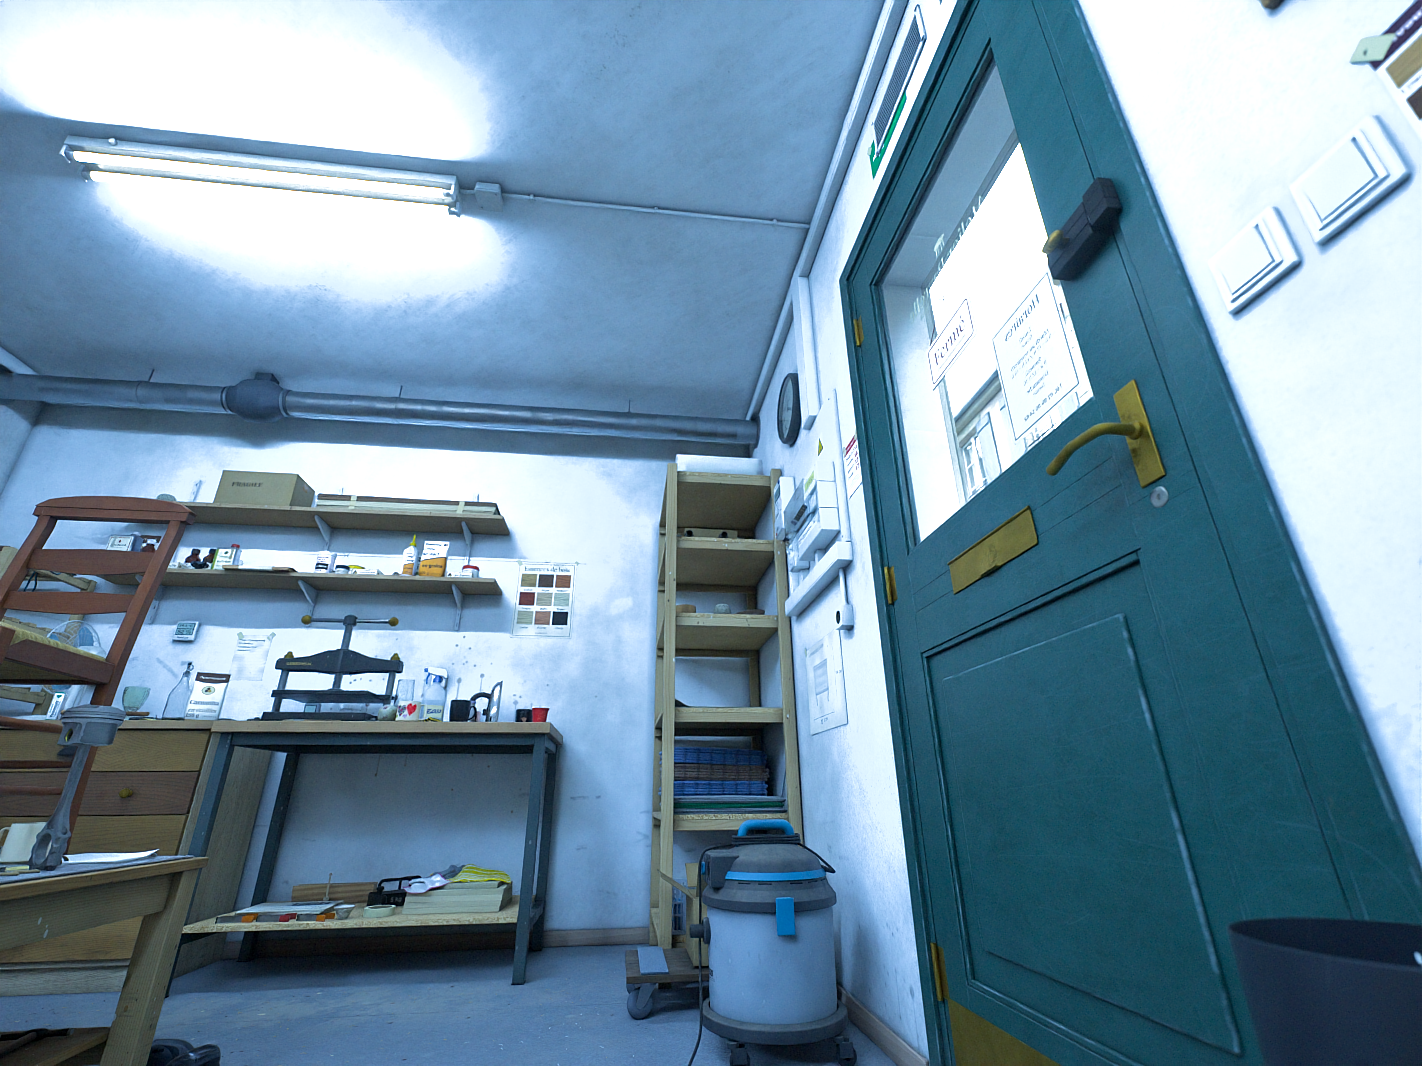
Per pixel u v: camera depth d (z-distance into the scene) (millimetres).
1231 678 714
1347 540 603
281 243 2499
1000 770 1149
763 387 3278
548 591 3277
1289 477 658
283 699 2923
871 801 1713
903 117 1693
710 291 2755
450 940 2639
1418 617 546
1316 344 638
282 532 3221
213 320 2896
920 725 1455
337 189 2229
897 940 1521
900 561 1599
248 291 2733
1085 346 970
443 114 2034
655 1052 1562
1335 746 595
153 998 1384
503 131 2088
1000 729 1155
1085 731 943
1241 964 466
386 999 1997
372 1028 1744
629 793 2955
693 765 2680
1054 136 1065
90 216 2377
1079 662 961
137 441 3310
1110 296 923
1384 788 558
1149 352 848
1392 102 581
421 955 2560
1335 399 618
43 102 1989
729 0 1750
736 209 2372
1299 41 667
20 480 3156
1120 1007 866
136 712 2419
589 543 3408
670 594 2605
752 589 3343
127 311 2838
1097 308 948
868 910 1703
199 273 2638
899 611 1593
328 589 3109
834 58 1890
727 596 3390
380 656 3050
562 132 2093
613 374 3289
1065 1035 955
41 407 3309
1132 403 868
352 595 3144
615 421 3377
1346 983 393
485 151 2152
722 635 2915
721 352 3134
